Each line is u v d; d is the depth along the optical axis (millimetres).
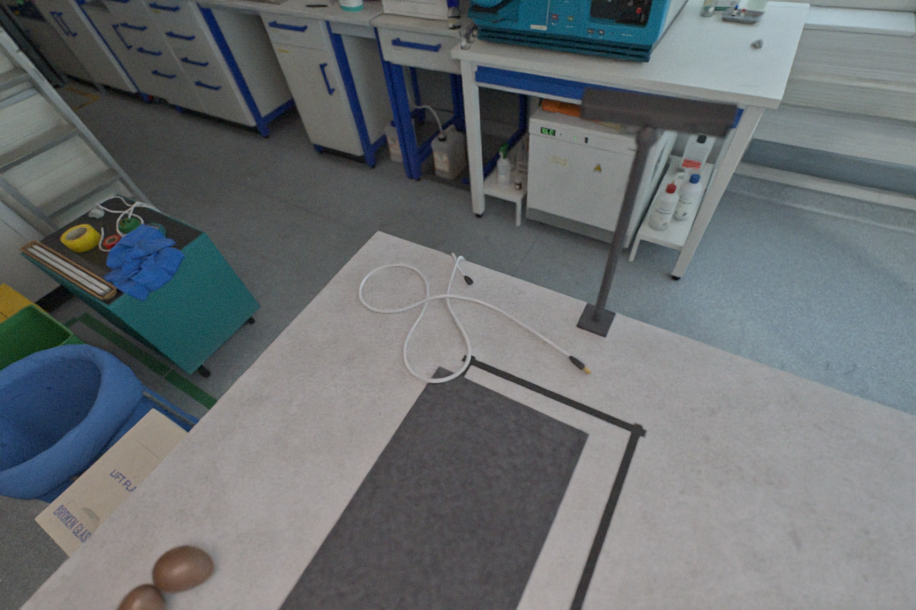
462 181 2547
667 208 1838
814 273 1948
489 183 2267
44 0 3217
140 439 1053
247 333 2015
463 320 849
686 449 660
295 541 627
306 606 572
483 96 2653
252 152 3028
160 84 3247
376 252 990
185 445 735
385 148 2901
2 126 1817
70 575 625
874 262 1958
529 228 2290
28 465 983
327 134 2664
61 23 3337
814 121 1932
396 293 908
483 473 661
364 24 1913
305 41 2197
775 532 582
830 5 1780
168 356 1650
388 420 733
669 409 702
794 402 691
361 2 1947
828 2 1777
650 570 568
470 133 1966
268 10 2137
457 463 674
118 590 608
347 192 2629
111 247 1573
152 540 645
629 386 733
